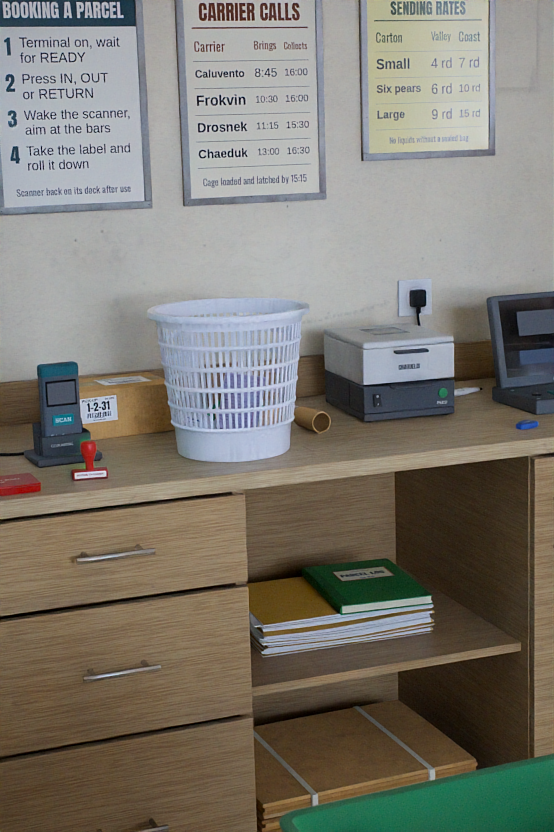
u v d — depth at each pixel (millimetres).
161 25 3043
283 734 3167
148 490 2506
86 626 2512
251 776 2675
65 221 3044
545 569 2822
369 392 2937
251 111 3135
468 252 3385
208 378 2600
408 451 2688
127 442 2842
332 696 3428
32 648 2485
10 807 2521
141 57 3028
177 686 2592
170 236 3128
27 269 3033
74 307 3082
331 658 2832
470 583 3072
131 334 3136
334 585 2988
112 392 2868
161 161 3093
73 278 3070
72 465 2660
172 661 2580
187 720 2610
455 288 3390
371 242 3295
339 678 2759
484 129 3337
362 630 2903
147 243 3113
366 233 3287
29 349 3064
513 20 3323
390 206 3296
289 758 3047
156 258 3126
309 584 3070
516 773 1311
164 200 3110
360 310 3315
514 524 2866
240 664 2628
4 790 2512
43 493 2460
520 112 3370
